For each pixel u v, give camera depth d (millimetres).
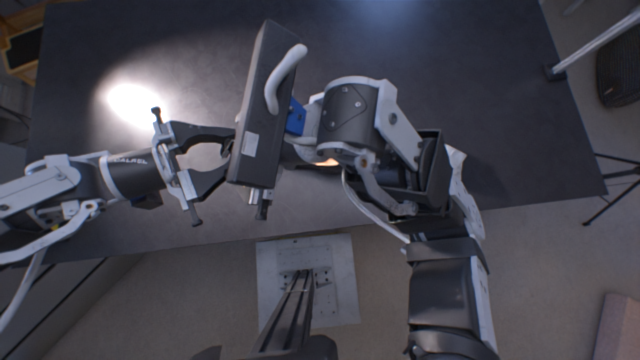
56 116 714
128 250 637
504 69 750
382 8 795
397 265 1309
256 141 162
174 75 742
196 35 772
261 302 833
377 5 797
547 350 1228
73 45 763
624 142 1456
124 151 692
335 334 1240
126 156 272
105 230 647
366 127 164
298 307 458
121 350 1222
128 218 654
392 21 784
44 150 692
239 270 1301
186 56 756
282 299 492
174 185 673
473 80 742
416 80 741
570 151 696
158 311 1259
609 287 1289
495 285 1290
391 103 165
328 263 850
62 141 698
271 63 170
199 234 646
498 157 692
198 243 641
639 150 1446
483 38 772
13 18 1308
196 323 1248
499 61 756
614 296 1232
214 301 1270
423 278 241
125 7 792
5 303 803
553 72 735
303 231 648
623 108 1501
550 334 1243
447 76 744
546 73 739
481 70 749
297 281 653
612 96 1437
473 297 215
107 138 700
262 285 844
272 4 796
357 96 166
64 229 231
